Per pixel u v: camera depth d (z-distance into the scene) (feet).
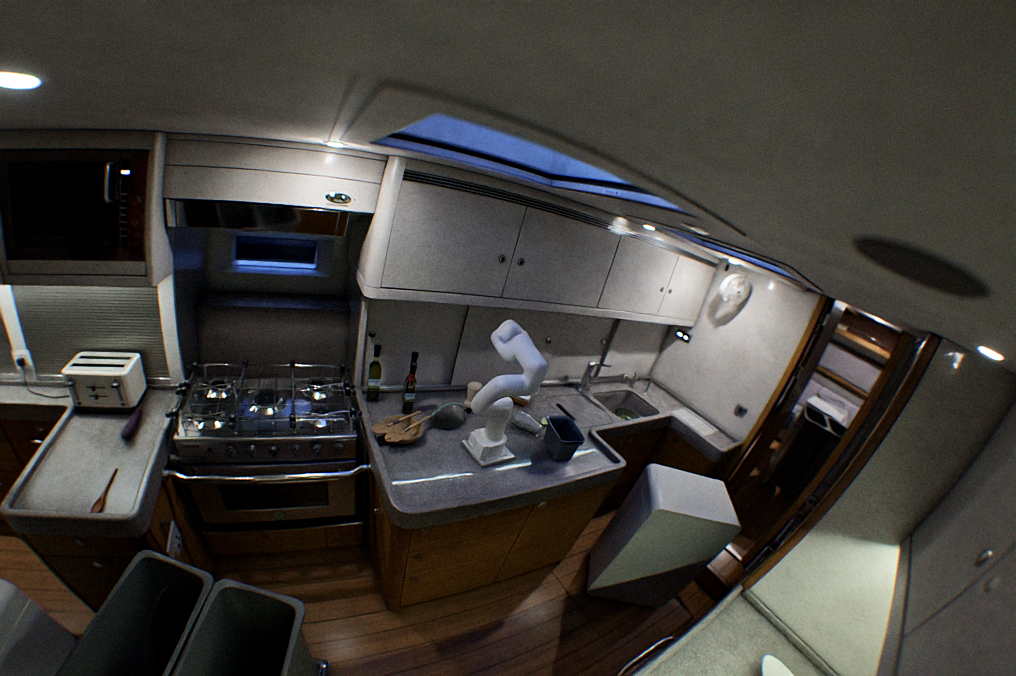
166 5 0.338
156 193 2.637
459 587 5.175
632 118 0.818
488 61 0.662
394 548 3.991
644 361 8.913
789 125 0.482
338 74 0.865
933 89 0.189
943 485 1.687
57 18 0.256
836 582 2.341
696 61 0.417
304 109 1.453
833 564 2.427
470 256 4.763
